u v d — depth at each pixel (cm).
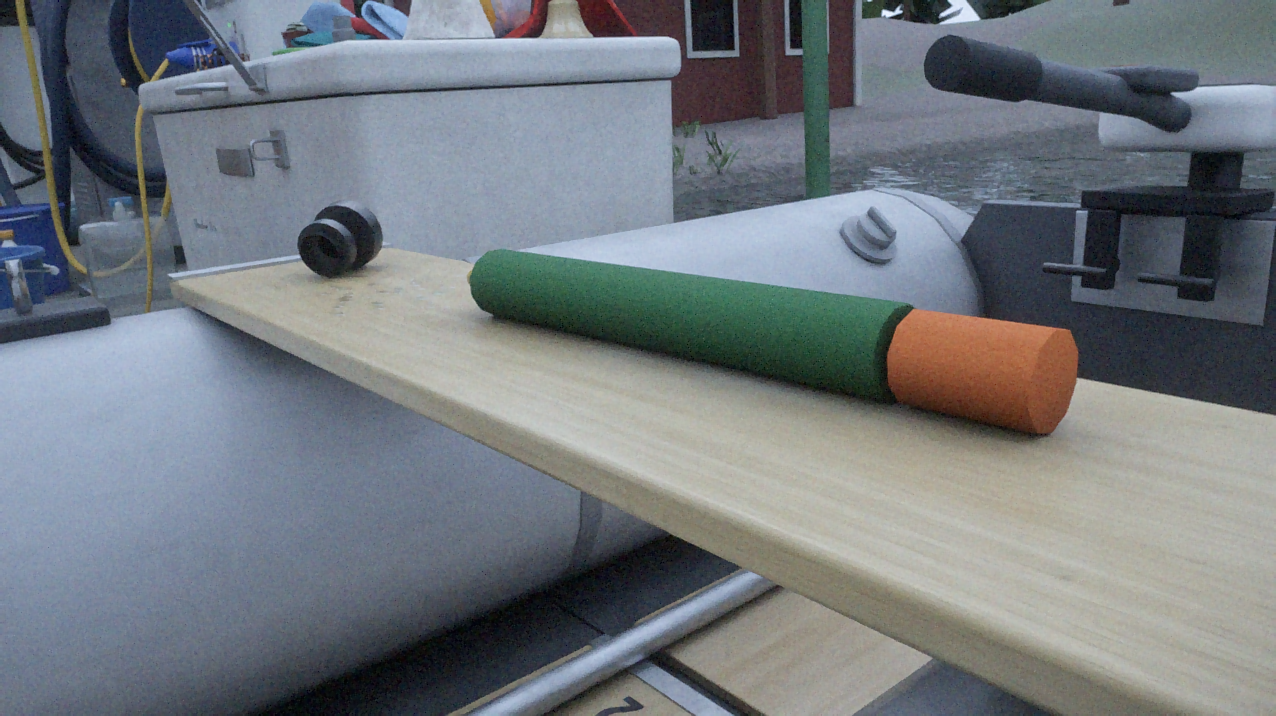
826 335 36.5
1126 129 99.8
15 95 450.0
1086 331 109.2
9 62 446.3
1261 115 90.6
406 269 74.6
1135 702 19.2
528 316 51.8
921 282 112.1
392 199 113.0
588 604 91.5
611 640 77.7
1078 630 21.1
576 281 48.0
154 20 237.6
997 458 30.8
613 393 40.0
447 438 73.3
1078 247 107.4
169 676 62.2
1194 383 101.2
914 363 33.8
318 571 67.0
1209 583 22.6
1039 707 21.1
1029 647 20.9
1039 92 76.5
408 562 71.9
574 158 128.7
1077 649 20.4
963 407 33.1
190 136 162.3
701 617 82.4
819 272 103.4
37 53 452.7
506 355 47.1
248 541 63.9
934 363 33.2
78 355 64.9
